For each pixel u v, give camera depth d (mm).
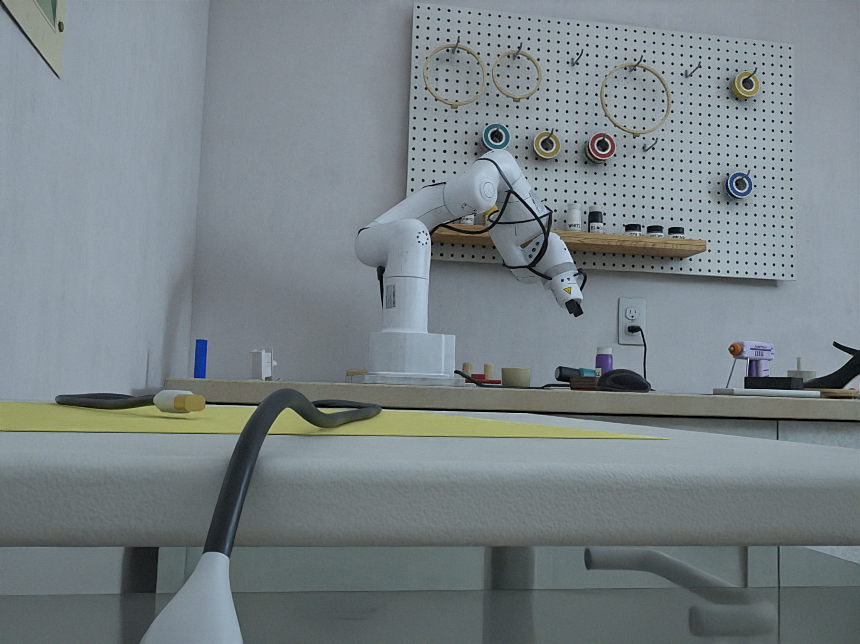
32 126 714
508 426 271
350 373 1567
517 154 1931
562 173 1946
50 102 760
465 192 1517
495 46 1945
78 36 841
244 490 116
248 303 1831
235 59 1873
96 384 983
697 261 1987
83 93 869
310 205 1874
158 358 1410
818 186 2102
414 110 1897
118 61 1020
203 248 1825
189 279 1752
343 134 1901
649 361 1983
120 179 1060
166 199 1417
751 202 2025
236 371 1814
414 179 1883
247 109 1868
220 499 113
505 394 1263
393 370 1356
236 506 113
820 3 2149
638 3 2059
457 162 1904
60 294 820
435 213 1589
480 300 1924
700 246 1879
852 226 2109
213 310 1817
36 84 719
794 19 2132
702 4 2090
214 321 1815
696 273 1983
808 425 1372
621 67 1958
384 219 1531
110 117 992
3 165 650
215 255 1828
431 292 1905
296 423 243
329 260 1871
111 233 1024
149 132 1239
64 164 813
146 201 1240
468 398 1253
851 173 2122
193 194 1754
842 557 1370
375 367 1376
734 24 2101
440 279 1911
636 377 1336
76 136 850
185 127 1597
